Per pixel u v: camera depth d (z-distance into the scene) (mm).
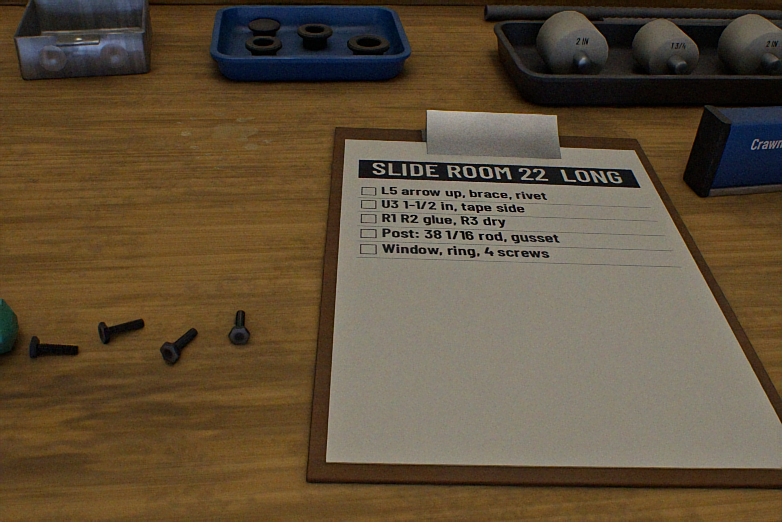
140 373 376
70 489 321
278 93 631
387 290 429
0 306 371
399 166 537
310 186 520
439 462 337
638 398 372
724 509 329
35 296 417
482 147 558
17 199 491
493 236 475
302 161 545
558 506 326
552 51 642
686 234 490
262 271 444
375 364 383
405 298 424
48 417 351
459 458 339
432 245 465
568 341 403
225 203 498
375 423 352
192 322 407
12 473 326
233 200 502
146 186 510
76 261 443
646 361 393
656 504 329
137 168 528
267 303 422
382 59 637
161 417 355
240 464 336
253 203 500
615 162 557
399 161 543
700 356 398
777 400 377
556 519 321
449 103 631
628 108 641
